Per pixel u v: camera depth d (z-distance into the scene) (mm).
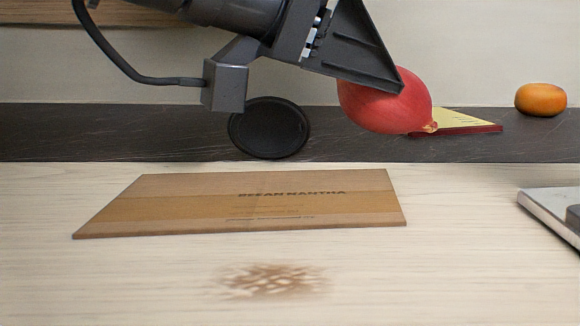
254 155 496
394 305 260
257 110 489
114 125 652
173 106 784
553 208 359
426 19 852
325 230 347
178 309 257
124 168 480
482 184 444
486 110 783
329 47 421
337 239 334
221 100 417
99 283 281
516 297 269
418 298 267
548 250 322
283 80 874
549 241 335
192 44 855
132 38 850
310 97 883
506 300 266
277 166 490
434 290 274
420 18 851
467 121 667
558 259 311
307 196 400
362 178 445
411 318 249
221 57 418
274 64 866
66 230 347
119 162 499
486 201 404
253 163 499
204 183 429
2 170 472
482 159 518
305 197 398
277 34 395
